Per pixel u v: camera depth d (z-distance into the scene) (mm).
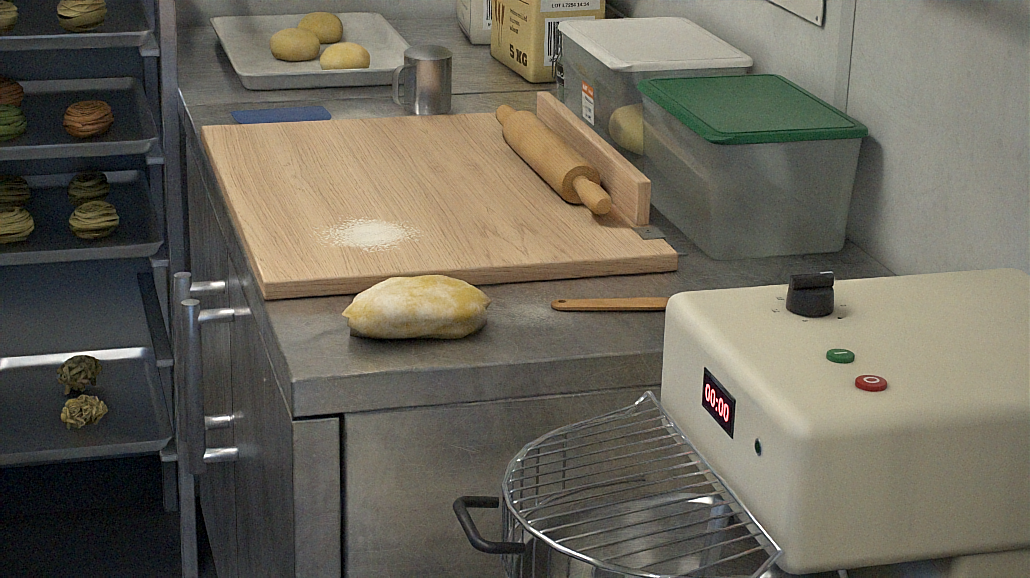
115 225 2901
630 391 1812
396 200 2165
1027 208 1760
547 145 2226
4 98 2935
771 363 1422
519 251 2003
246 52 2946
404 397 1749
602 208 2078
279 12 3170
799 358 1433
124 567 3191
